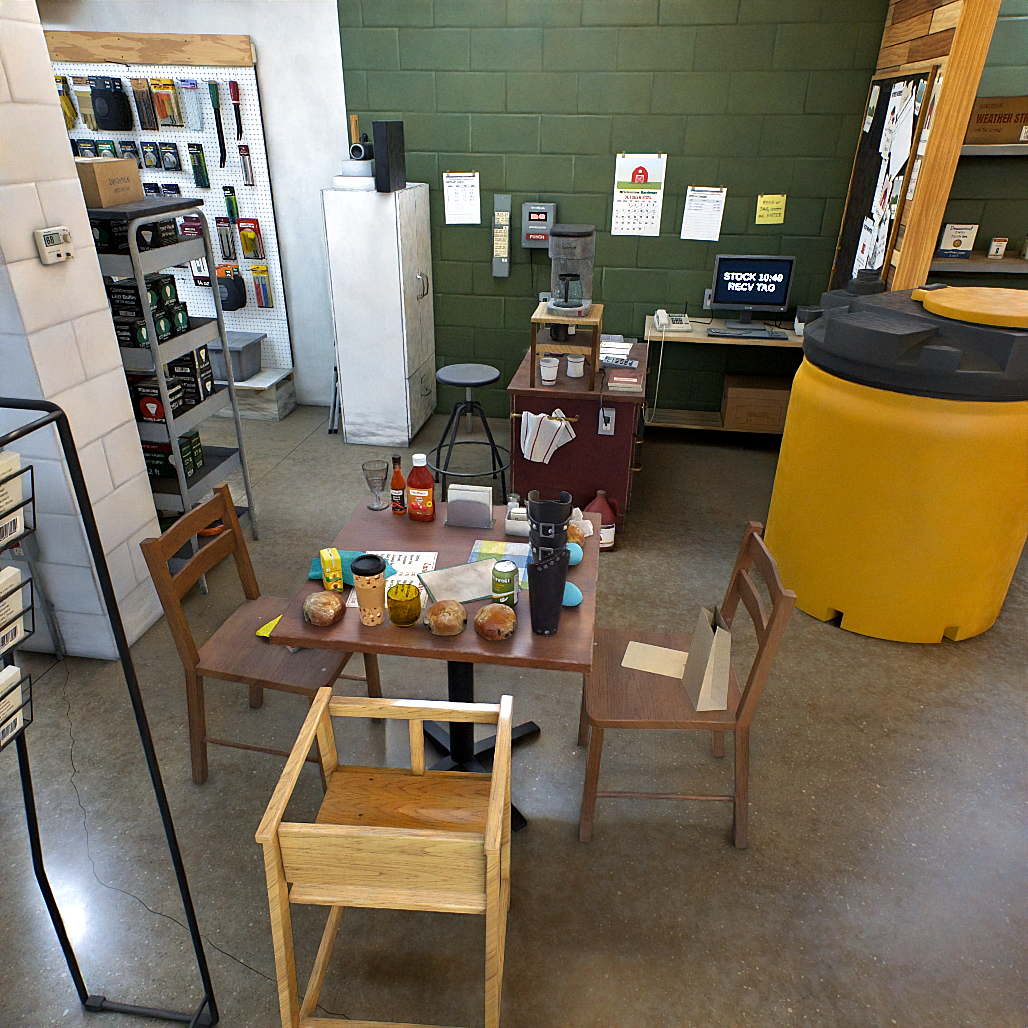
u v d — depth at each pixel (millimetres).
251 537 3813
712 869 2165
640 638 2345
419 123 4606
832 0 4036
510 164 4621
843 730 2659
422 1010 1824
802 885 2127
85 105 4788
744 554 2192
